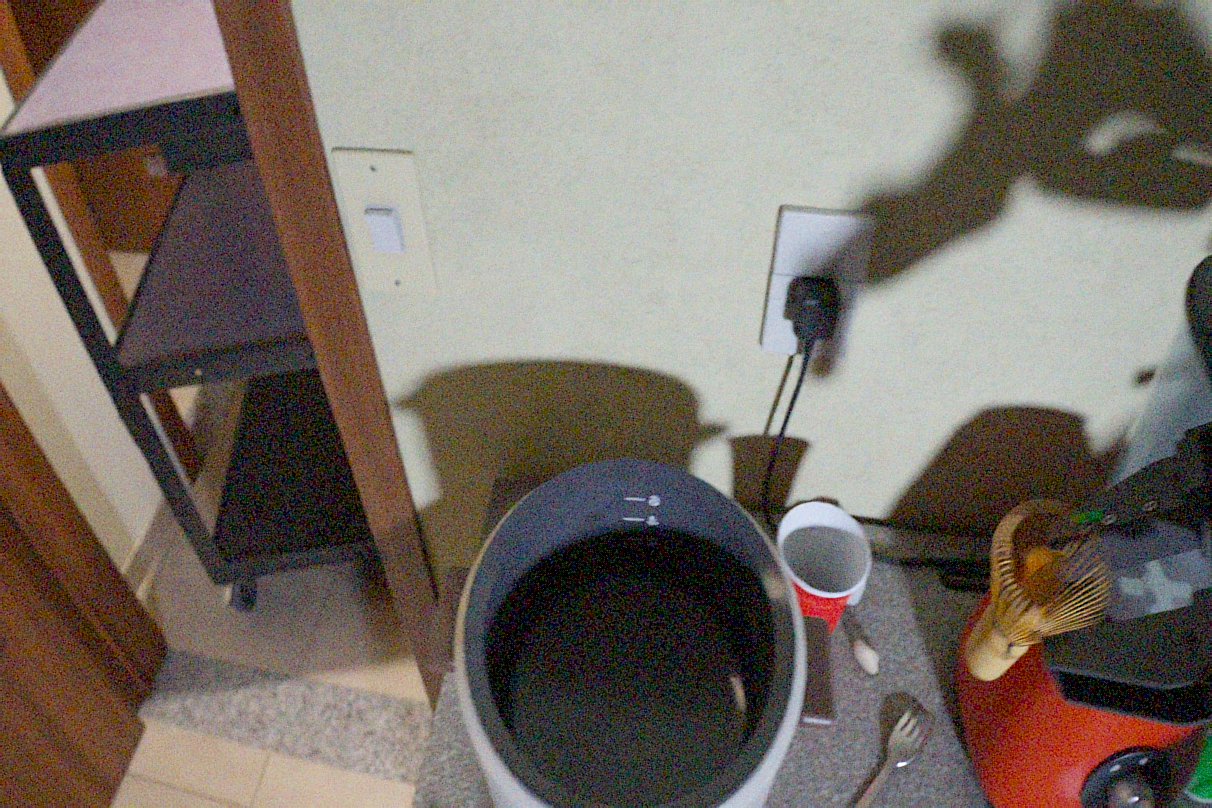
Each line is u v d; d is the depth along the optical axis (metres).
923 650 0.662
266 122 0.577
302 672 1.597
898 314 0.608
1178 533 0.328
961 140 0.510
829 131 0.524
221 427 2.056
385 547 0.919
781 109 0.520
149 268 1.376
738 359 0.664
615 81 0.527
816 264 0.580
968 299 0.588
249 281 1.345
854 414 0.682
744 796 0.427
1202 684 0.262
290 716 1.535
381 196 0.609
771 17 0.483
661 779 0.542
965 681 0.606
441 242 0.638
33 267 1.355
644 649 0.606
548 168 0.578
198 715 1.532
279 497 1.647
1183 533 0.327
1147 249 0.531
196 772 1.455
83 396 1.520
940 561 0.714
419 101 0.560
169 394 1.801
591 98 0.538
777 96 0.515
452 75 0.544
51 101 0.990
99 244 1.520
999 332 0.601
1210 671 0.258
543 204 0.599
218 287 1.337
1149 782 0.479
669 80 0.521
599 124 0.549
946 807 0.575
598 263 0.625
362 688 1.574
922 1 0.460
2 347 1.293
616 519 0.601
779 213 0.570
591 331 0.671
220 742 1.497
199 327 1.268
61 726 1.261
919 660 0.657
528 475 0.809
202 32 1.105
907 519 0.756
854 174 0.541
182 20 1.145
